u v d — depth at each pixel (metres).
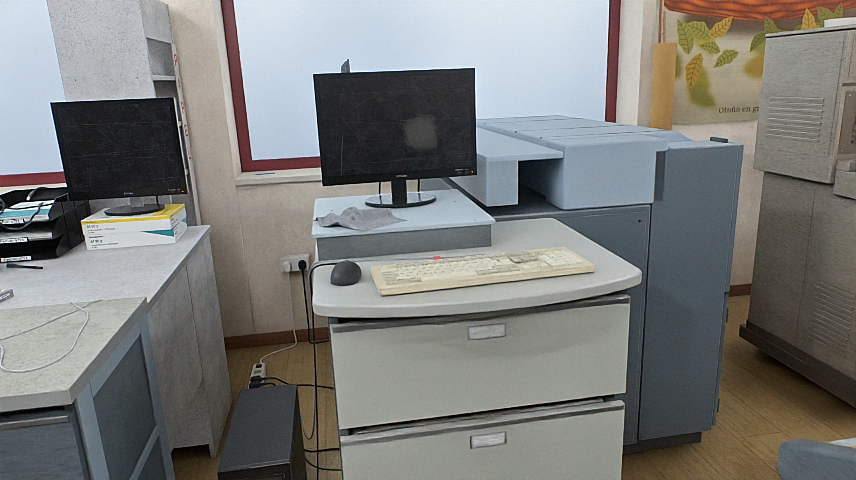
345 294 1.196
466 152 1.688
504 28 3.233
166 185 2.173
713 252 1.922
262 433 1.666
